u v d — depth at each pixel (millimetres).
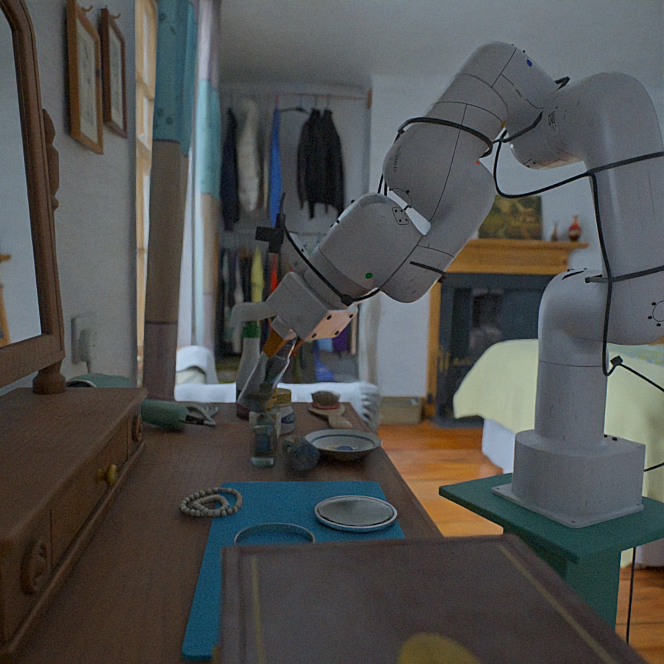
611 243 593
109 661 378
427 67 4414
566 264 4856
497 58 637
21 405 681
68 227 1105
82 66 1119
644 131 573
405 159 633
